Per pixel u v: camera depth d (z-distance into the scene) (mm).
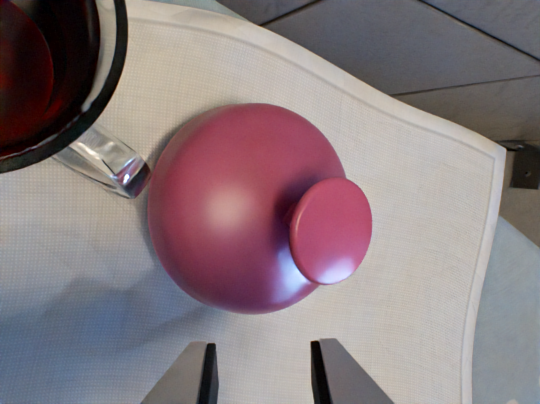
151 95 225
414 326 289
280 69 250
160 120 227
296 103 254
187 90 231
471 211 305
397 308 284
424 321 292
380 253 279
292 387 258
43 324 210
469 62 368
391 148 279
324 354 117
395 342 284
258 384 250
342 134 266
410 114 284
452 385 301
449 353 300
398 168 281
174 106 229
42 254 209
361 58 411
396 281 284
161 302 230
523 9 279
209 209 190
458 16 304
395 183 281
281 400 256
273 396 254
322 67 259
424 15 313
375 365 279
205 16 234
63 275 212
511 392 326
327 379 109
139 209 225
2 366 204
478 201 307
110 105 218
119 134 220
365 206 192
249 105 208
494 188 312
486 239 310
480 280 309
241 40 242
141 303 226
